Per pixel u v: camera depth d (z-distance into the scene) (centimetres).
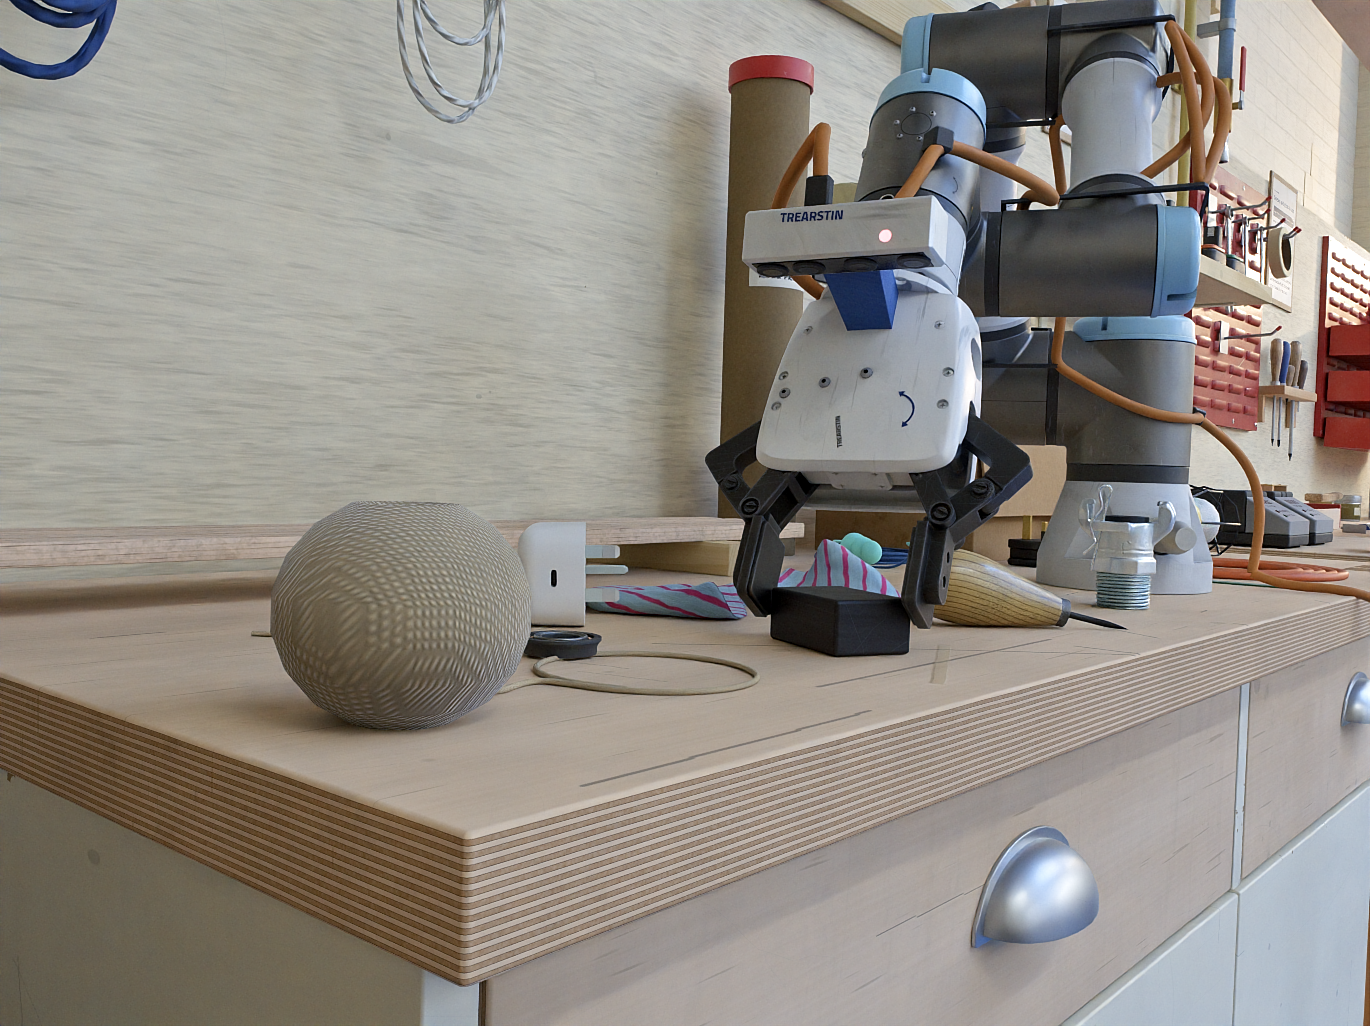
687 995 36.5
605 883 29.6
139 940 38.3
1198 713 72.2
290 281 86.0
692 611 64.2
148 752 35.7
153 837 35.6
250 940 33.9
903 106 65.0
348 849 29.1
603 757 33.4
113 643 50.5
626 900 30.2
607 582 83.5
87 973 40.8
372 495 92.0
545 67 103.4
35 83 72.5
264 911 33.5
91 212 75.3
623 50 110.5
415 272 94.1
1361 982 110.6
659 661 50.2
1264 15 356.7
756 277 113.0
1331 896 99.9
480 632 34.8
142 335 78.1
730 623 63.4
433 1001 29.1
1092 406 90.1
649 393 115.2
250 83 83.0
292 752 32.9
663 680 45.8
